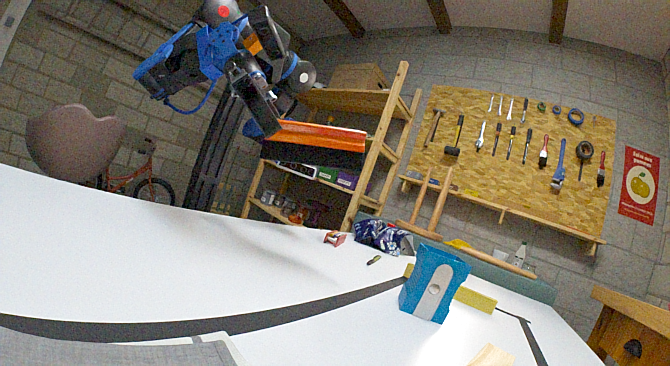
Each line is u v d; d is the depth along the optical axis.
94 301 0.112
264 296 0.248
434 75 1.743
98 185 1.389
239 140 2.672
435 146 1.610
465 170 1.454
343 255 0.554
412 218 1.424
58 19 0.846
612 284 0.747
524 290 0.793
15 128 0.843
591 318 0.776
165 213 0.348
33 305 0.067
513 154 1.282
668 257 0.473
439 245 1.073
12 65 0.672
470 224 1.381
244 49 0.329
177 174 2.202
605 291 0.476
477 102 1.482
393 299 0.374
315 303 0.277
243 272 0.284
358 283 0.401
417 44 1.891
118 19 1.285
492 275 0.895
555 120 1.135
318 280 0.354
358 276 0.439
